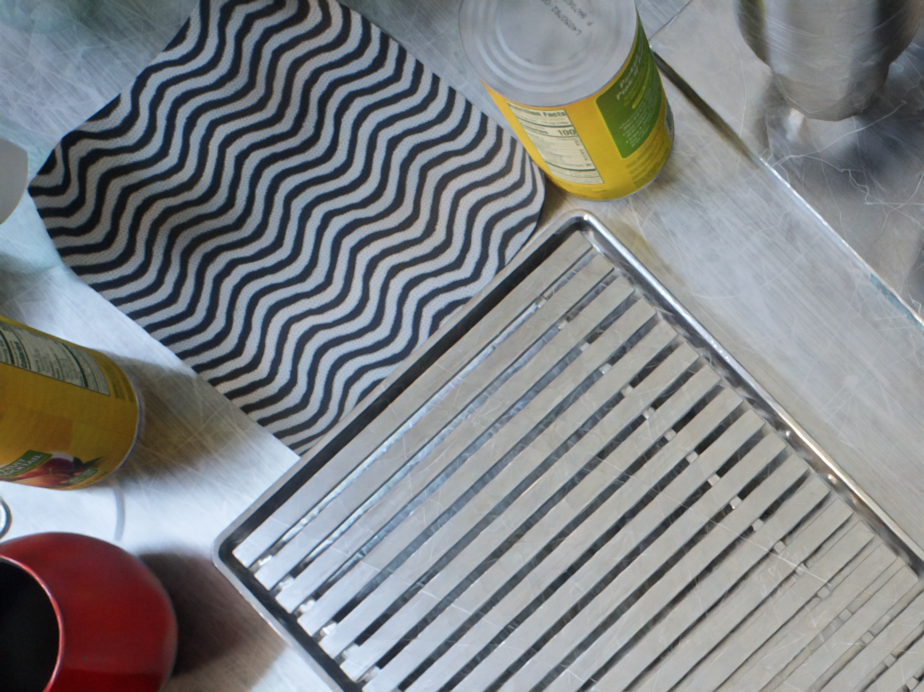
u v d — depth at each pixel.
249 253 0.545
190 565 0.538
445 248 0.545
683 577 0.516
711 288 0.545
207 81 0.550
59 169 0.518
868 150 0.536
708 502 0.518
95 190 0.538
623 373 0.521
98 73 0.551
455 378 0.539
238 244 0.545
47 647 0.526
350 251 0.545
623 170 0.520
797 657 0.532
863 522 0.517
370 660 0.514
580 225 0.538
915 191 0.535
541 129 0.470
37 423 0.477
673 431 0.524
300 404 0.541
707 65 0.539
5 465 0.480
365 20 0.546
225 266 0.545
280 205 0.546
